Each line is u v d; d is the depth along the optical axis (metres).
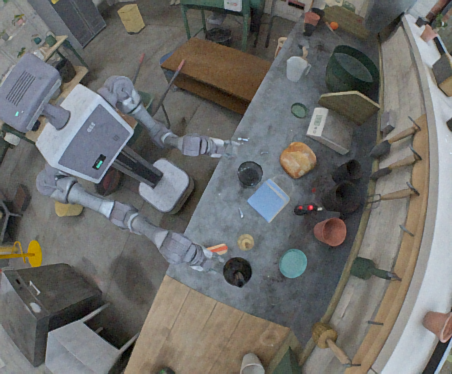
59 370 0.702
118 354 0.974
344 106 0.910
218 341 0.753
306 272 0.821
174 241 0.431
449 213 0.306
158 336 0.754
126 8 1.891
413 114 0.516
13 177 1.868
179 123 1.952
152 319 0.774
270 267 0.830
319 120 0.928
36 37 1.593
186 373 0.707
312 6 1.966
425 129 0.422
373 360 0.283
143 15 2.522
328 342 0.429
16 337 0.626
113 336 1.478
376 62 0.903
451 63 0.309
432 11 0.427
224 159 0.934
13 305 0.690
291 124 0.975
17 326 0.653
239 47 2.210
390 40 0.763
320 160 0.933
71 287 1.262
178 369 0.712
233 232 0.864
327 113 0.911
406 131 0.497
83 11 1.842
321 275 0.776
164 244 0.436
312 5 1.949
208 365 0.721
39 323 0.710
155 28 2.380
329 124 0.895
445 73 0.344
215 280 0.819
